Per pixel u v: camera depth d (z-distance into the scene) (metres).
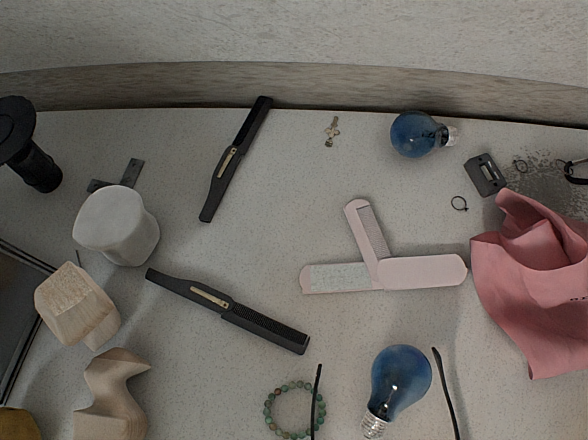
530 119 0.548
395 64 0.464
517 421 0.378
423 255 0.451
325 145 0.508
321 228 0.463
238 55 0.452
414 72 0.478
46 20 0.333
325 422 0.381
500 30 0.343
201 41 0.409
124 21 0.351
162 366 0.399
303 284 0.431
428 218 0.469
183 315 0.421
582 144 0.519
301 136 0.513
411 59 0.444
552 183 0.491
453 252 0.453
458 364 0.403
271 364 0.403
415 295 0.433
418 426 0.379
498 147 0.512
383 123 0.523
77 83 0.502
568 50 0.364
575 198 0.483
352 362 0.404
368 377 0.398
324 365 0.403
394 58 0.444
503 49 0.387
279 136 0.512
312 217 0.468
